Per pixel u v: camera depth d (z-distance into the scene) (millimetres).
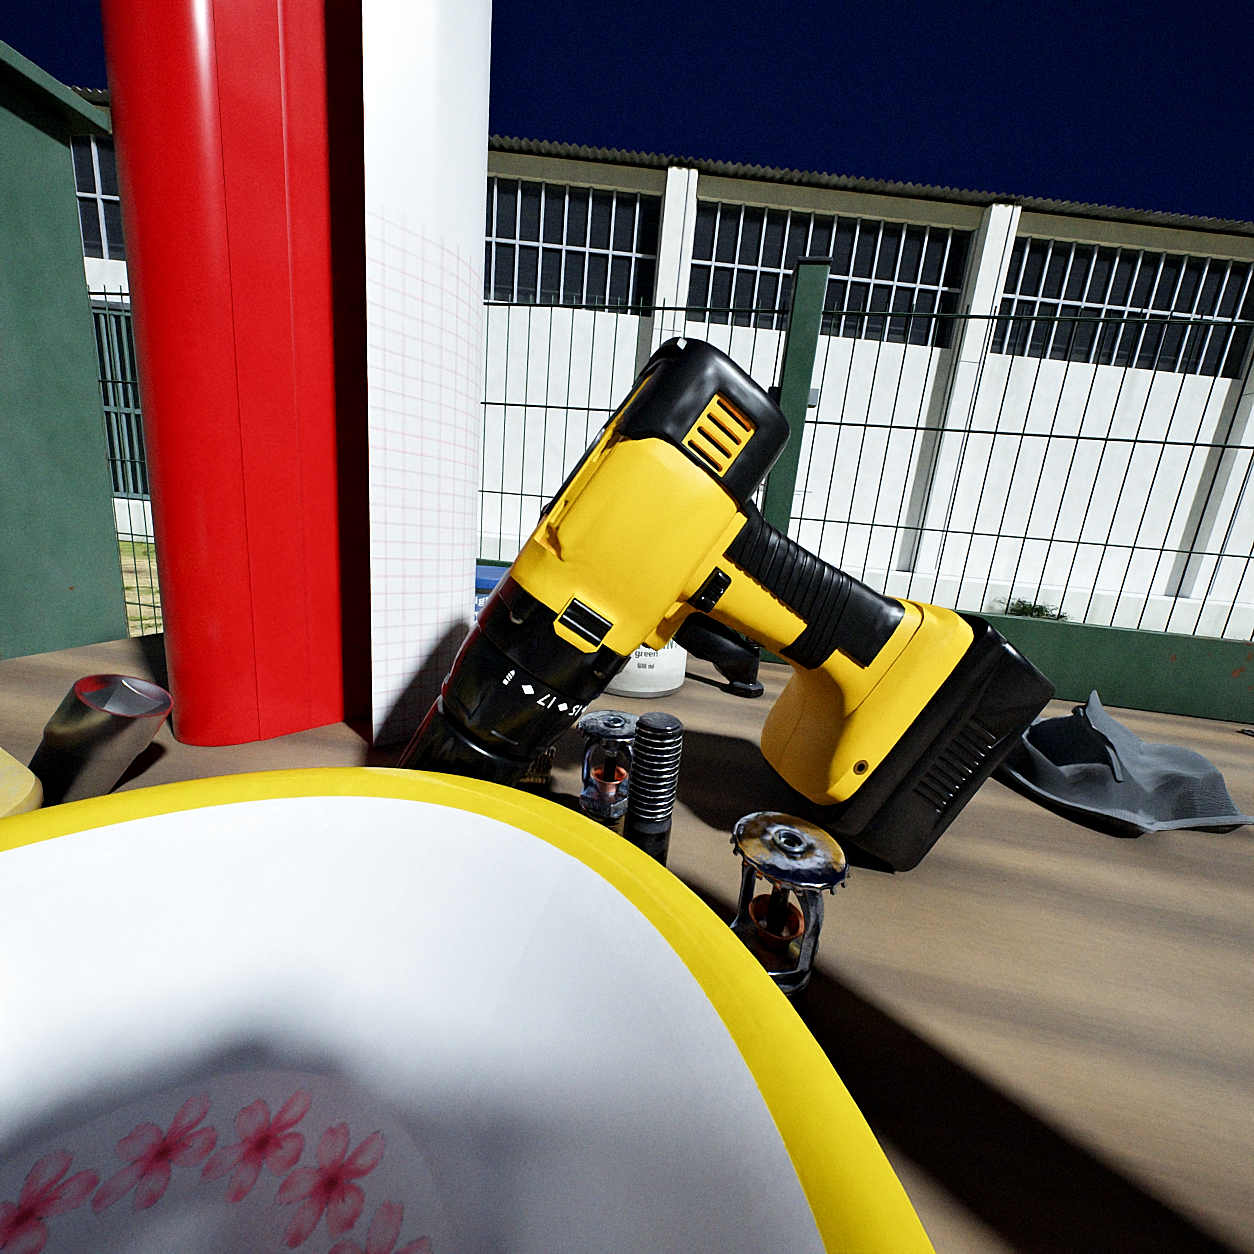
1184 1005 145
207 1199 82
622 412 146
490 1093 96
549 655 146
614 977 98
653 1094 81
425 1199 85
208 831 123
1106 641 458
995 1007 138
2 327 514
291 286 224
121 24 181
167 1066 100
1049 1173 101
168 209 193
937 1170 100
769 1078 73
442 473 249
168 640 230
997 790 271
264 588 238
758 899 134
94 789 184
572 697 156
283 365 227
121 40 182
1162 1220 95
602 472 141
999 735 181
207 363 208
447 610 267
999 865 204
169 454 211
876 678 175
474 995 108
